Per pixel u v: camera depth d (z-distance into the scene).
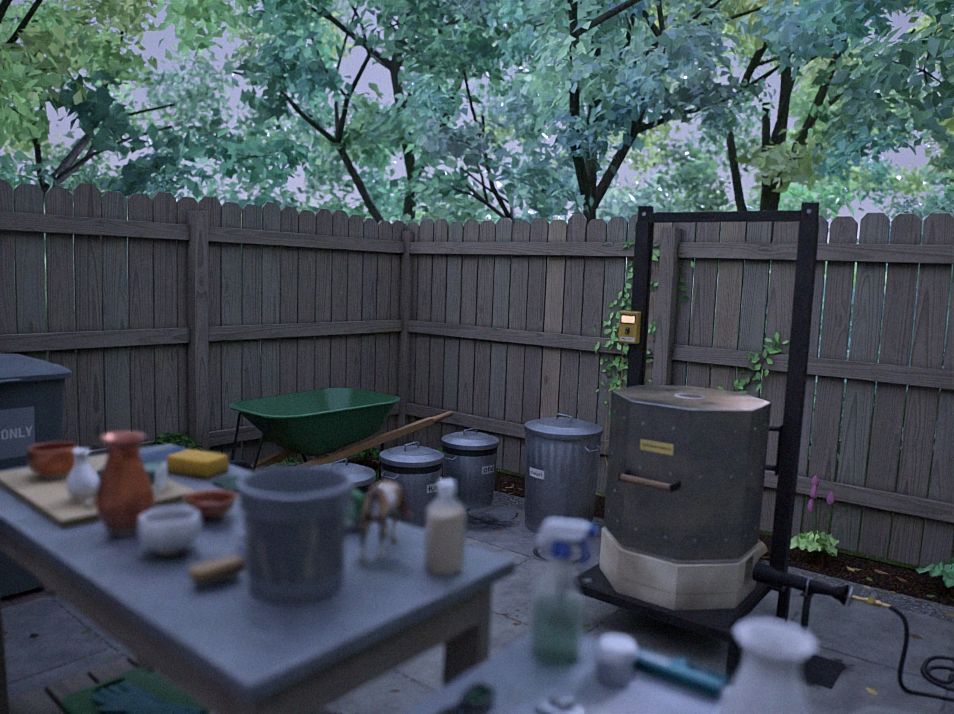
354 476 3.513
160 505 1.610
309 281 4.949
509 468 5.148
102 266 3.849
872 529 3.694
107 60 12.067
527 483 4.046
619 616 3.024
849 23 8.370
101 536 1.419
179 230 4.132
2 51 9.277
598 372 4.652
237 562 1.244
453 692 1.110
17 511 1.534
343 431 4.132
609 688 1.135
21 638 2.613
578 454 3.886
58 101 10.740
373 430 4.337
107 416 3.949
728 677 1.145
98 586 1.204
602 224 4.559
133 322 4.013
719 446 2.603
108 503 1.386
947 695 2.446
